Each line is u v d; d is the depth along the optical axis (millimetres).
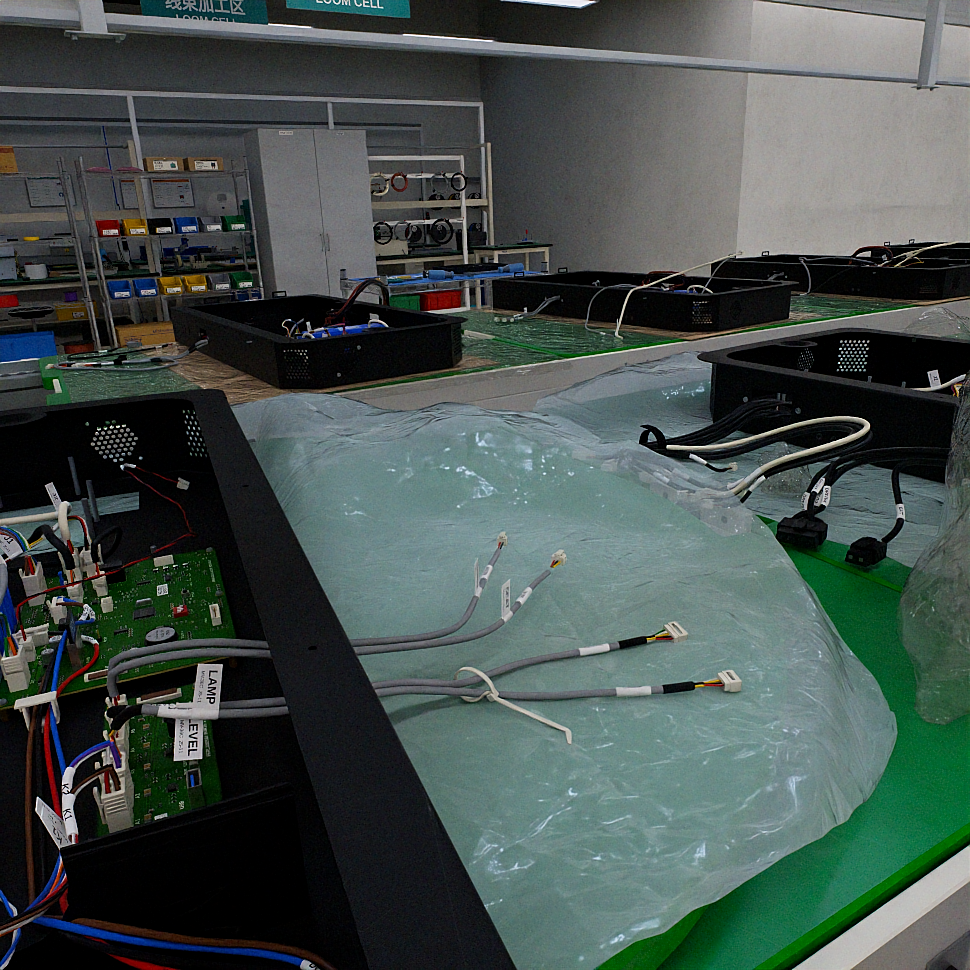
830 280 2818
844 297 2722
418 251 7664
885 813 452
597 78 8317
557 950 330
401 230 10293
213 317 1992
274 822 328
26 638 538
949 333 2608
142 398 925
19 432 895
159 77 8472
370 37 1684
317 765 296
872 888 404
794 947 376
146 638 554
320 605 417
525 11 9158
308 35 1622
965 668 587
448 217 10572
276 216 6299
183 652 448
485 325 2419
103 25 1412
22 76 7882
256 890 334
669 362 1518
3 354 5697
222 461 672
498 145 10197
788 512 885
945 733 517
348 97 7065
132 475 880
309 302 2499
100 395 1642
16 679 503
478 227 10529
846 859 422
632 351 1949
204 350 2048
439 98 7482
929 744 508
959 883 412
